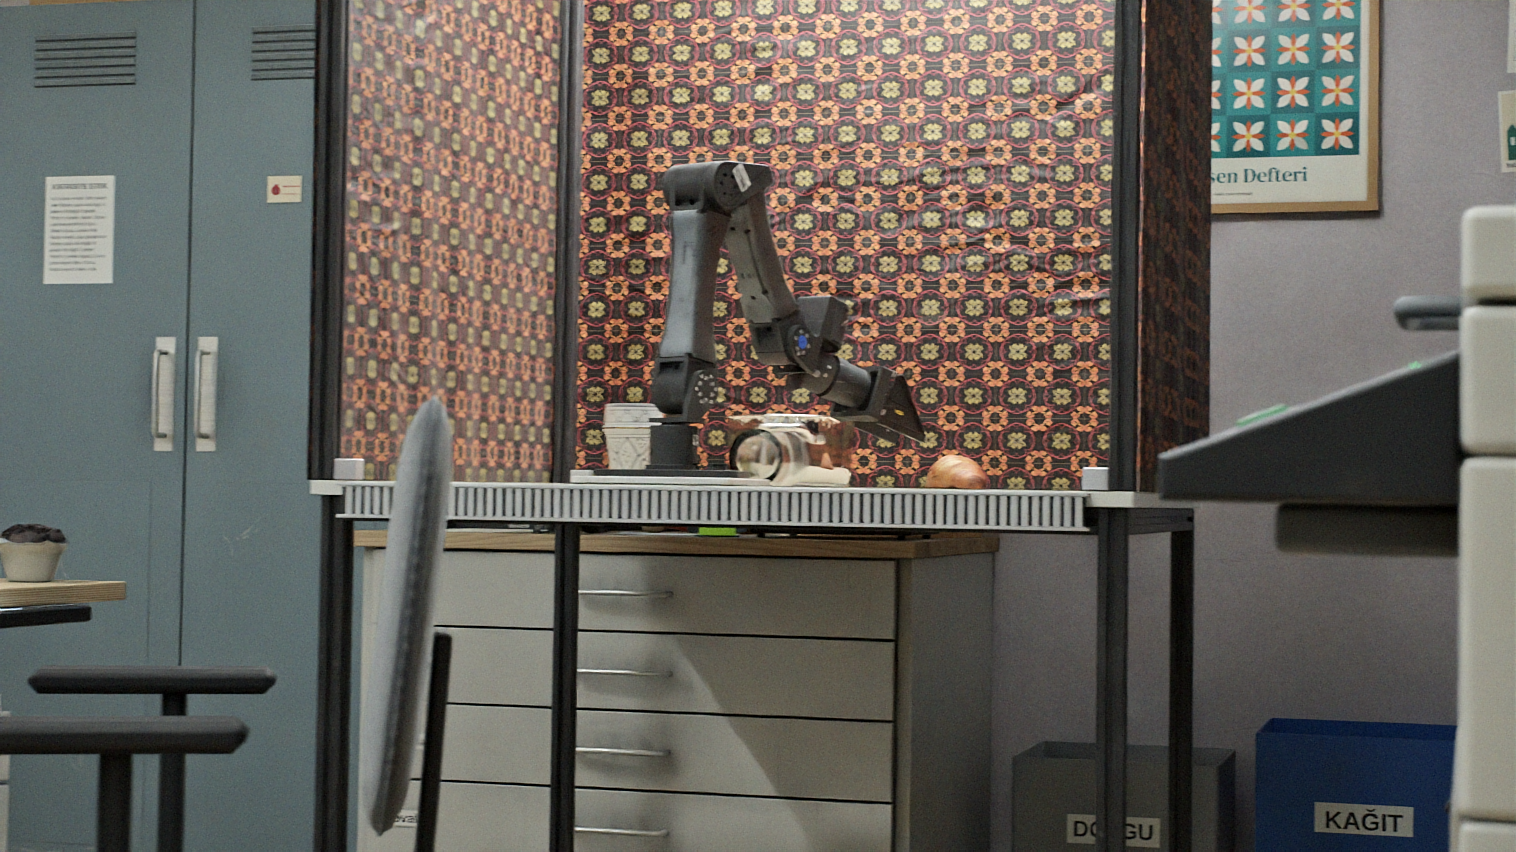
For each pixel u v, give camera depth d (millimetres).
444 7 3571
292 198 4703
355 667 4632
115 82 4820
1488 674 982
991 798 4709
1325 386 4562
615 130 4044
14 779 4827
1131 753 4598
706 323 3140
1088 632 4669
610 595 4124
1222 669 4596
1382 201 4545
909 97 3915
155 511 4763
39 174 4861
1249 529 4591
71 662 4801
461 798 4222
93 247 4821
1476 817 983
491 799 4206
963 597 4436
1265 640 4576
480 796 4212
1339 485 1005
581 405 4039
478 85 3702
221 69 4757
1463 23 4517
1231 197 4610
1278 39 4596
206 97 4764
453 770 4228
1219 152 4619
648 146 4024
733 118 3988
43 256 4852
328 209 3149
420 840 2219
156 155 4790
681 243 3151
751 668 4085
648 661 4136
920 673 4093
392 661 2041
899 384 3386
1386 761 4166
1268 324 4595
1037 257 3853
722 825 4089
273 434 4699
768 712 4074
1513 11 4492
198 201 4761
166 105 4788
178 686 2473
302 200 4699
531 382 3930
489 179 3743
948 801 4318
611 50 4050
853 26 3942
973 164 3885
